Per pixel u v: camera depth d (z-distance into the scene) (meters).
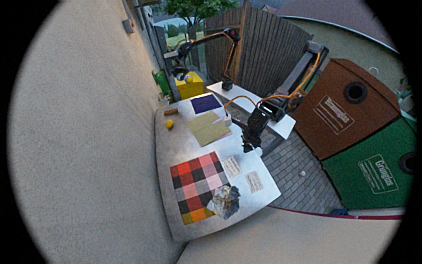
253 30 0.805
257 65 1.327
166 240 0.276
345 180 0.698
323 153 1.077
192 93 1.820
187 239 0.292
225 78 0.792
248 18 0.669
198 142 0.557
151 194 0.363
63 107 0.079
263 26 0.760
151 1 0.439
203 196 0.400
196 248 0.298
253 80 1.598
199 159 0.502
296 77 0.240
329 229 0.091
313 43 0.181
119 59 0.316
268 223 0.294
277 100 0.262
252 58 1.192
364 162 0.433
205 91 2.263
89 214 0.088
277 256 0.121
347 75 0.434
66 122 0.088
